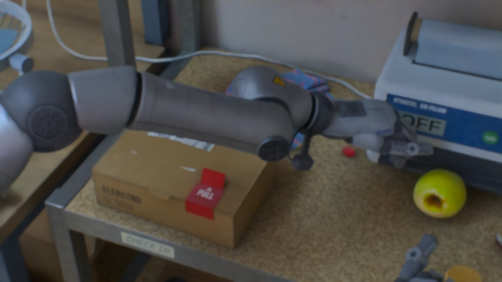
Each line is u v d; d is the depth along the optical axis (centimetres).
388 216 112.6
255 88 94.9
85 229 114.9
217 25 148.8
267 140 90.2
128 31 119.2
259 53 149.0
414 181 118.7
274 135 90.8
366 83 140.0
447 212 108.8
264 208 113.7
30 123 78.7
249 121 89.4
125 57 120.4
